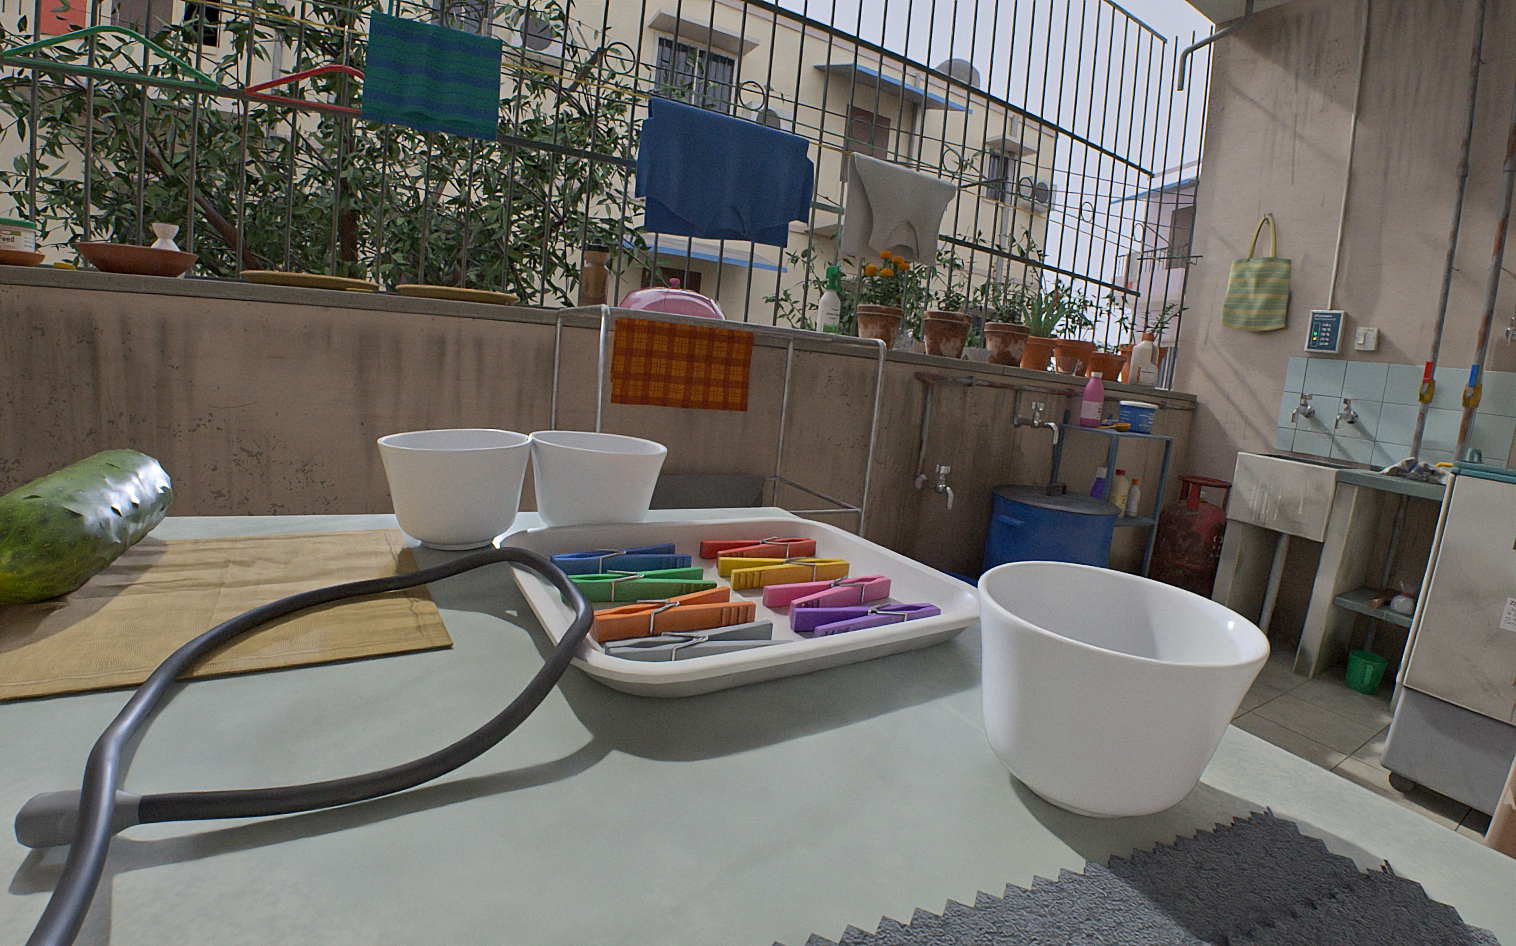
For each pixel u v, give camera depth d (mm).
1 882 113
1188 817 185
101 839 112
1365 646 2282
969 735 227
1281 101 2569
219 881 126
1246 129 2708
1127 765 164
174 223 3226
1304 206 2517
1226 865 161
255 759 168
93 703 177
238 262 1485
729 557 373
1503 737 1314
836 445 2002
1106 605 229
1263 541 2563
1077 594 232
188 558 297
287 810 147
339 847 143
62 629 212
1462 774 1378
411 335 1399
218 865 130
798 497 1970
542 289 1860
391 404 1405
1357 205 2342
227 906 121
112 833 128
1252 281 2676
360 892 131
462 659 243
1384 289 2274
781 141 1947
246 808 142
